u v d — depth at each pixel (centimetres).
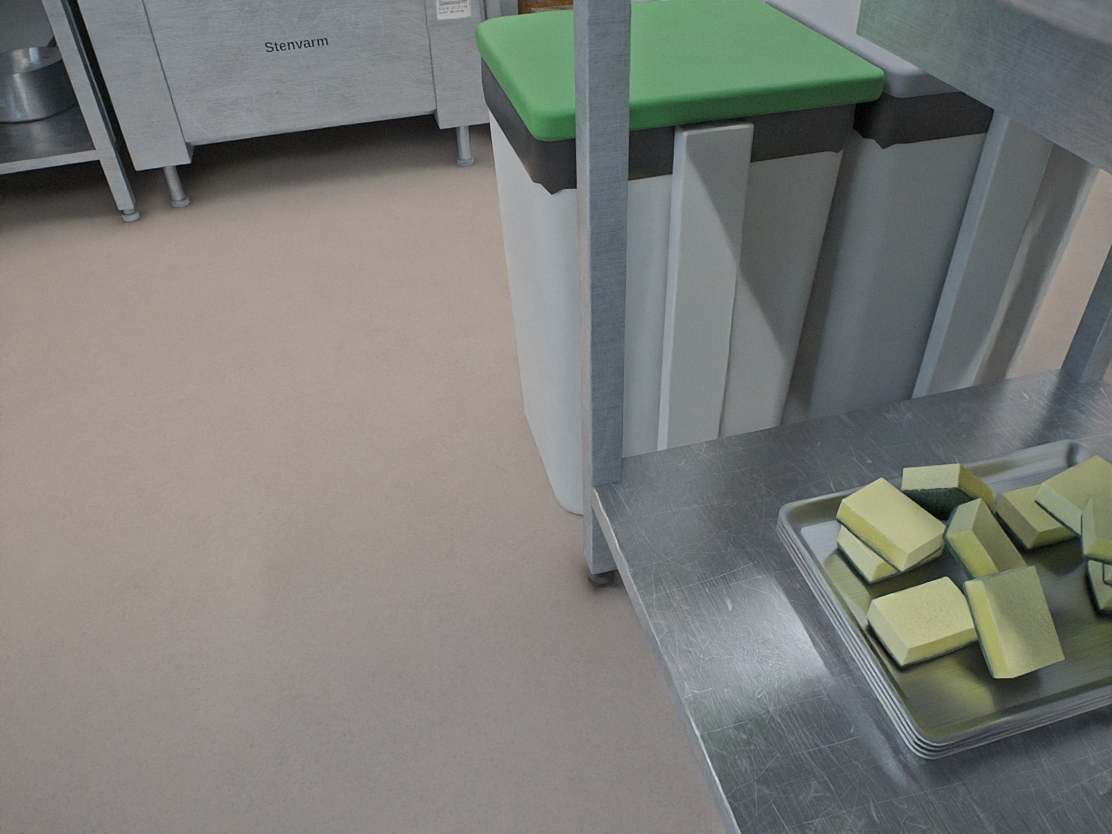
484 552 122.1
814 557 90.4
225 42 188.6
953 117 97.8
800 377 130.6
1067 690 77.3
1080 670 78.9
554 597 115.6
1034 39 54.8
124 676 107.6
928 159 101.2
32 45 241.7
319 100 201.8
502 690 104.9
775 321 111.7
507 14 271.5
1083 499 87.0
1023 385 115.7
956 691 77.8
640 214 95.9
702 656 84.4
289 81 197.4
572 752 98.3
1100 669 78.9
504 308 171.1
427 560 121.3
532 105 84.9
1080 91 52.1
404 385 152.7
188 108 195.1
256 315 172.0
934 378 121.1
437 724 101.5
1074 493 87.6
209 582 119.2
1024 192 104.2
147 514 129.7
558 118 83.6
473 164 225.6
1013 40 56.5
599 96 73.5
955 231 109.7
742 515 98.8
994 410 111.8
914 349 122.1
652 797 93.9
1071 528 87.3
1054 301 167.9
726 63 93.0
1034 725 75.0
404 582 118.3
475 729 100.9
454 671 107.1
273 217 205.5
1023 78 56.4
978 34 59.6
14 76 203.4
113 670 108.3
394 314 170.7
